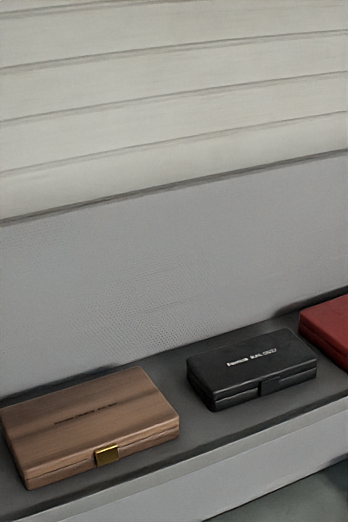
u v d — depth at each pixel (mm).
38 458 733
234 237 939
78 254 836
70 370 907
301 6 876
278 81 914
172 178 901
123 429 775
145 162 872
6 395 891
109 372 927
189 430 820
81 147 822
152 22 793
